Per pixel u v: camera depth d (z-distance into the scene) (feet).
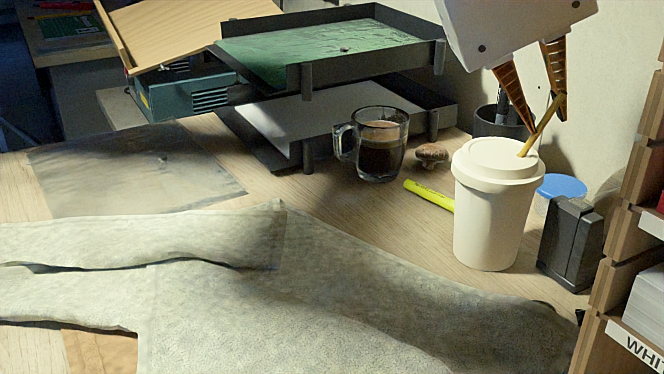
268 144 2.893
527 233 2.293
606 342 1.344
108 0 5.982
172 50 3.524
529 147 1.907
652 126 1.058
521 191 1.874
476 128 2.519
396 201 2.507
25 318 1.832
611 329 1.258
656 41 2.147
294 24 3.308
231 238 2.175
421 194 2.511
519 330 1.731
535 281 2.036
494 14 1.535
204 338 1.709
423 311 1.881
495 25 1.553
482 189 1.889
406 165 2.797
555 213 1.947
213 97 3.718
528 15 1.546
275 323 1.739
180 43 3.570
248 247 2.124
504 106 2.510
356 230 2.315
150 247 2.037
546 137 2.727
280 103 3.333
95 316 1.789
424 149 2.709
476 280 2.042
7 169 2.772
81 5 5.592
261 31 3.230
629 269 1.238
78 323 1.799
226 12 3.774
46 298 1.867
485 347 1.733
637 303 1.206
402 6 3.472
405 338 1.771
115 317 1.789
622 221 1.164
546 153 2.751
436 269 2.096
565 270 1.970
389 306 1.890
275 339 1.690
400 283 2.007
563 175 2.448
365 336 1.679
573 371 1.389
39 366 1.704
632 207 1.144
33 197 2.544
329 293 1.941
